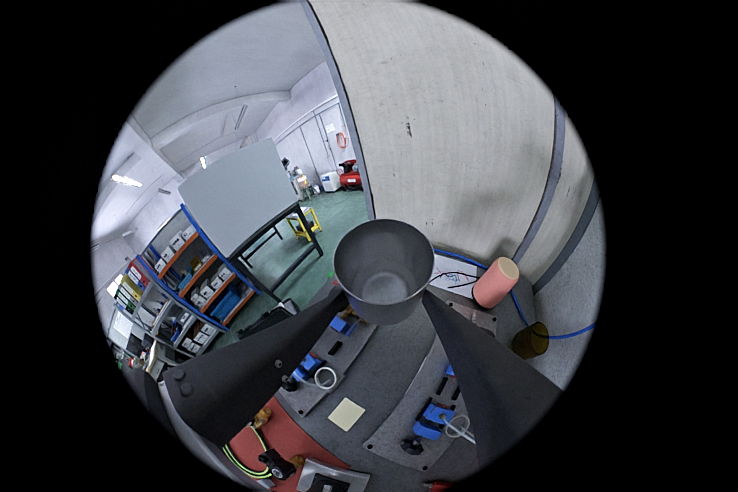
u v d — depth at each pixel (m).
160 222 2.138
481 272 0.301
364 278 0.181
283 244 2.339
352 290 0.163
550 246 0.119
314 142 3.365
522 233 0.197
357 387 0.204
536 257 0.175
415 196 0.395
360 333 0.288
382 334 0.285
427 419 0.103
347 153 3.133
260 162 0.860
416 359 0.218
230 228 0.827
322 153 3.546
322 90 1.925
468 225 0.330
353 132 0.343
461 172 0.252
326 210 2.909
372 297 0.170
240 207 0.853
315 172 4.306
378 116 0.270
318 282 1.491
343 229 2.152
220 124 1.911
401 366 0.217
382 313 0.090
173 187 2.296
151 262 0.513
